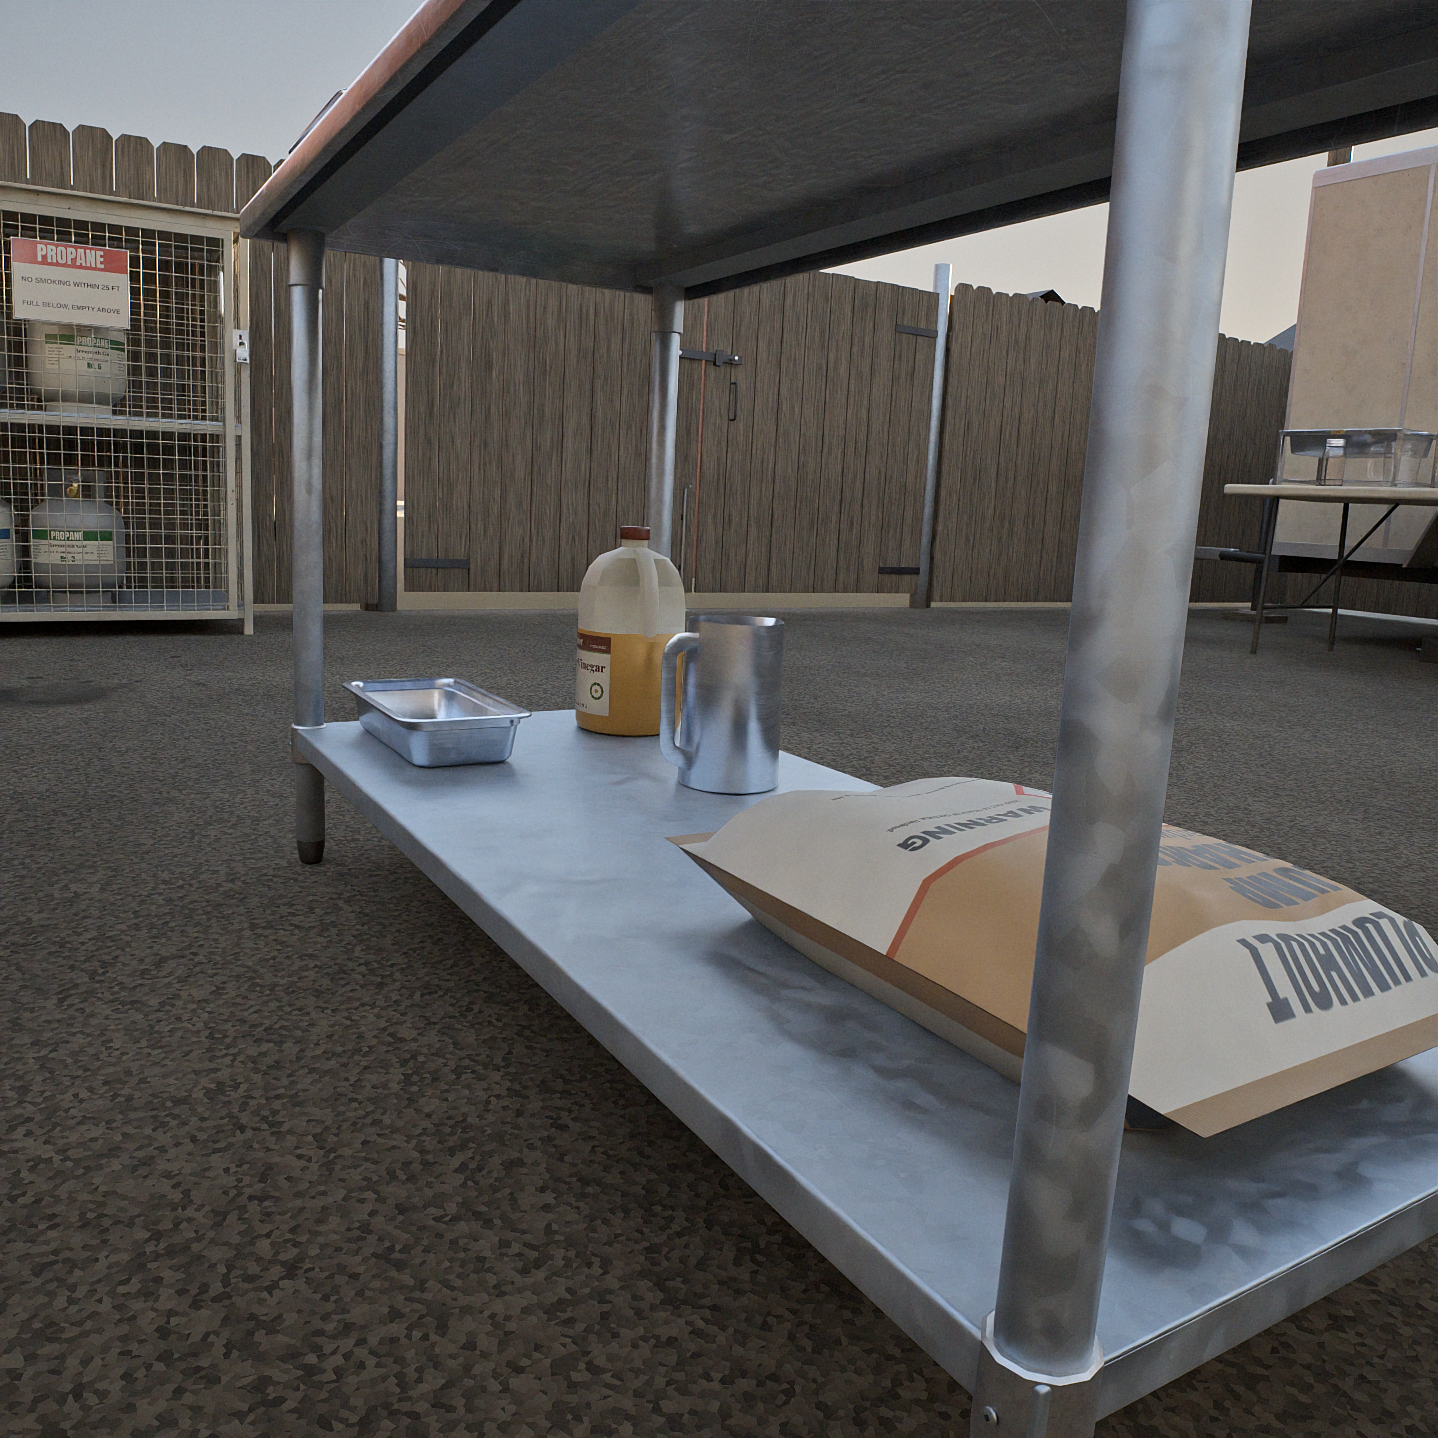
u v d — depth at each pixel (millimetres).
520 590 5414
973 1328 483
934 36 867
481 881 1017
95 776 2081
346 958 1333
